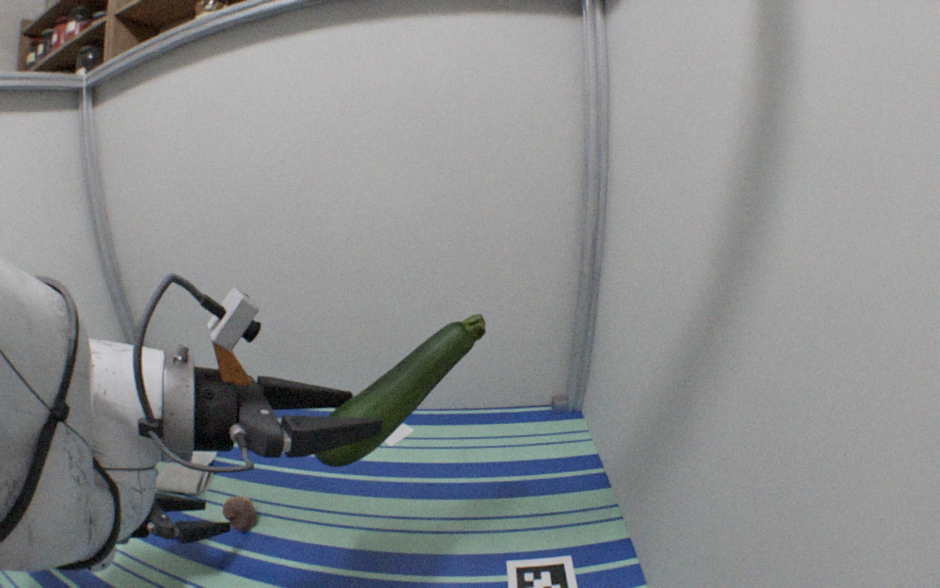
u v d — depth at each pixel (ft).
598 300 1.991
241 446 0.589
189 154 1.738
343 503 1.623
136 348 0.463
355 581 1.205
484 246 1.985
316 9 1.479
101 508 0.280
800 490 0.515
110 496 0.323
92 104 1.508
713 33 0.733
